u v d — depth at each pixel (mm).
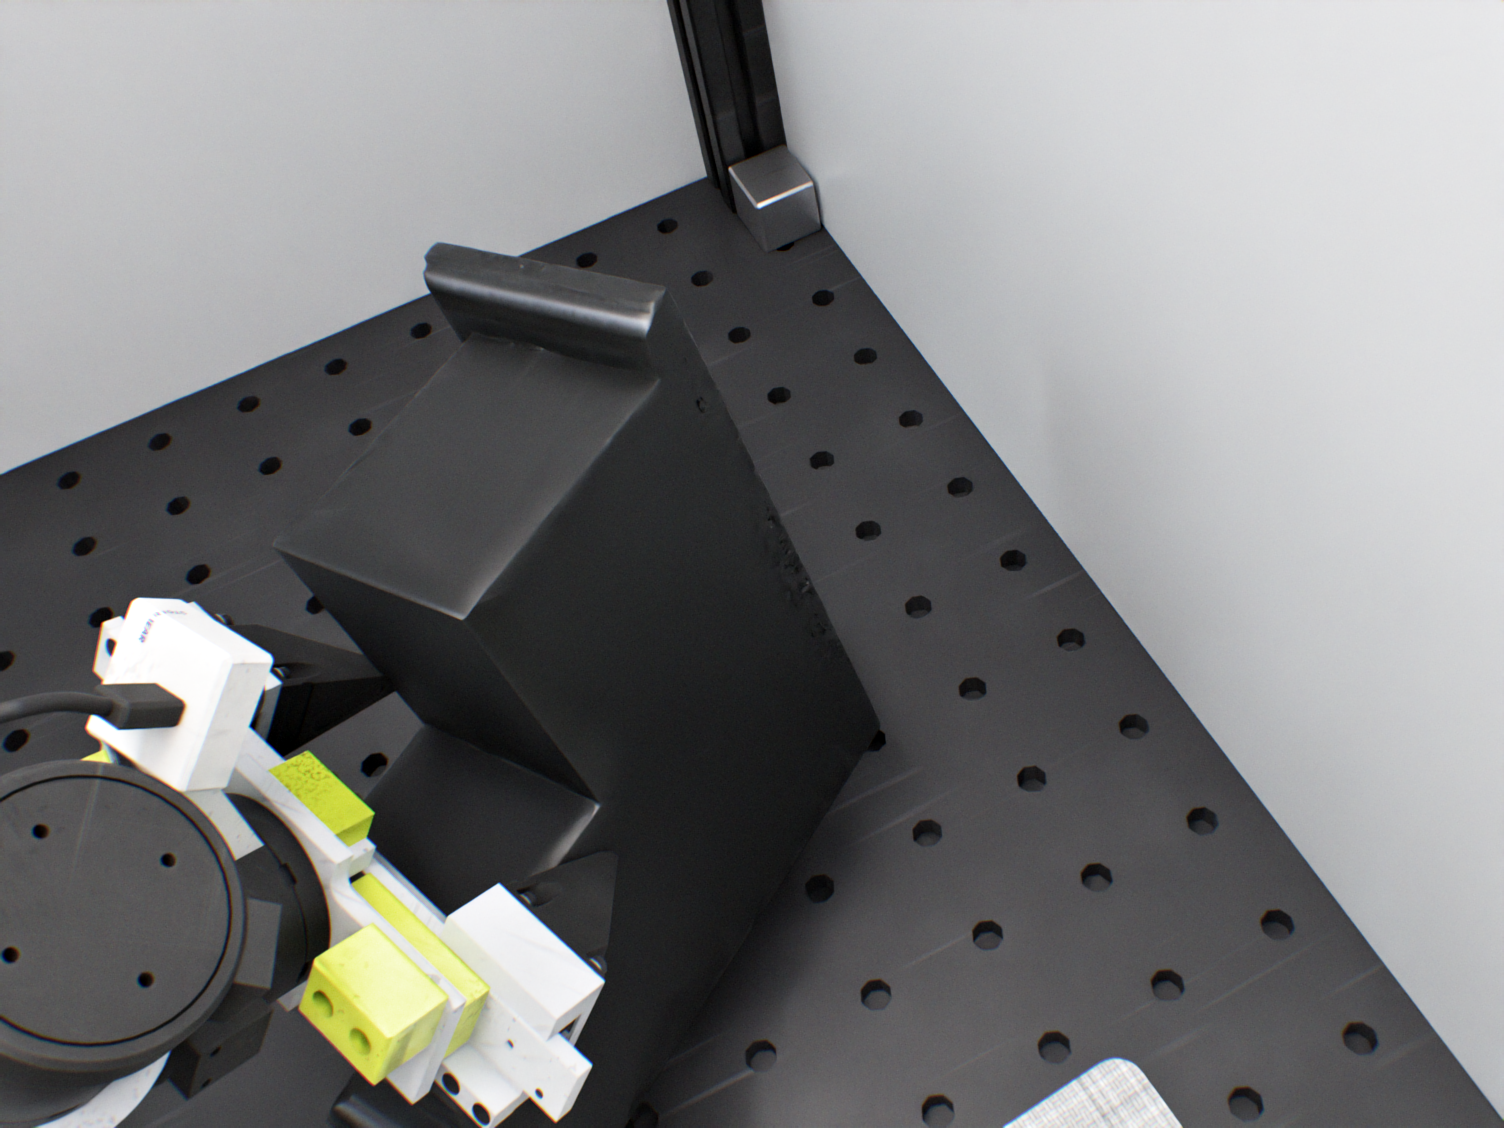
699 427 492
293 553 473
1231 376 513
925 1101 597
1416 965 578
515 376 496
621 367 481
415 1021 394
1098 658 702
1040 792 667
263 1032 402
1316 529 504
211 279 831
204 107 763
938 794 672
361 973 399
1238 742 646
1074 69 522
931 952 631
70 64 720
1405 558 461
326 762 721
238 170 794
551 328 488
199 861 320
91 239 785
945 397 805
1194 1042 597
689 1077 613
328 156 811
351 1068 633
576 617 467
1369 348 431
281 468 834
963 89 617
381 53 784
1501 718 450
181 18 728
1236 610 590
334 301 876
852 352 832
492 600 437
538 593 451
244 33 746
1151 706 685
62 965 292
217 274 831
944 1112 605
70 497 841
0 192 747
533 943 433
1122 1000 610
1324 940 614
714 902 560
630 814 509
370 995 395
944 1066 603
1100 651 704
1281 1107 579
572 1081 418
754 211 864
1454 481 420
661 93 876
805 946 639
